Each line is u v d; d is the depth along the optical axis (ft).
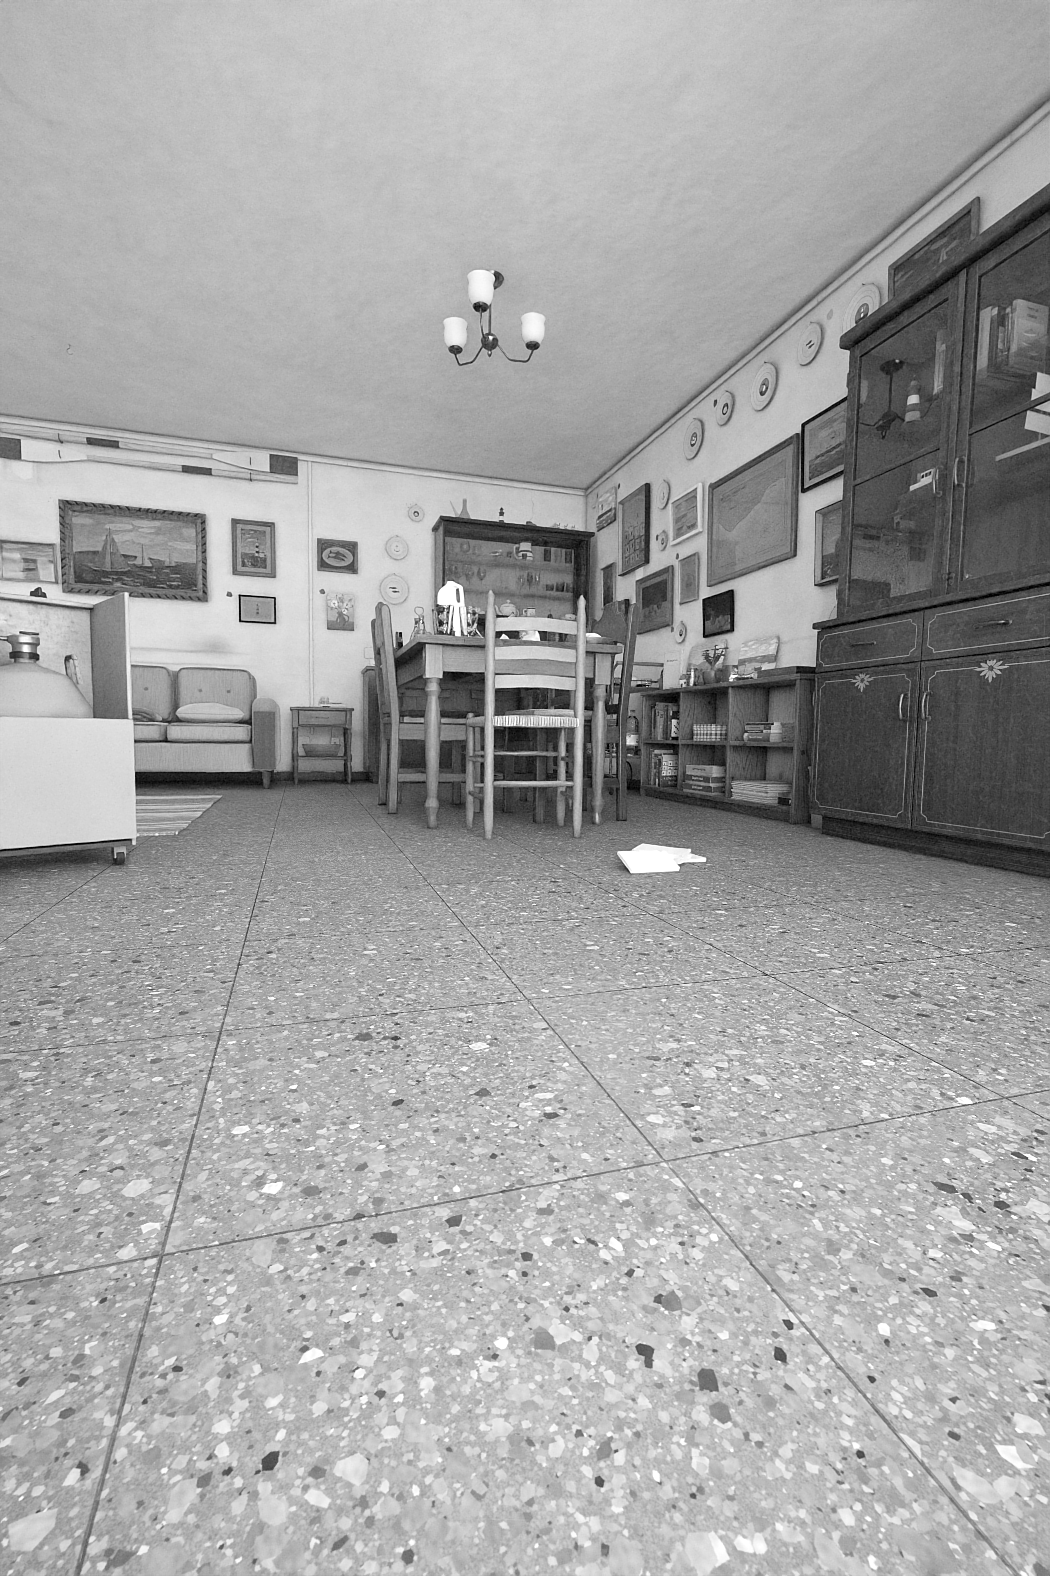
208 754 14.794
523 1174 1.989
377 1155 2.068
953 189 8.616
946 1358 1.417
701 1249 1.708
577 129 8.034
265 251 10.156
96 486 16.242
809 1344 1.444
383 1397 1.315
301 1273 1.613
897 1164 2.064
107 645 6.655
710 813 11.667
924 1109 2.375
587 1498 1.146
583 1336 1.455
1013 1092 2.500
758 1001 3.330
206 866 6.436
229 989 3.380
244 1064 2.621
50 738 5.895
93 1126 2.196
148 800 12.218
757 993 3.435
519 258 10.221
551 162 8.502
